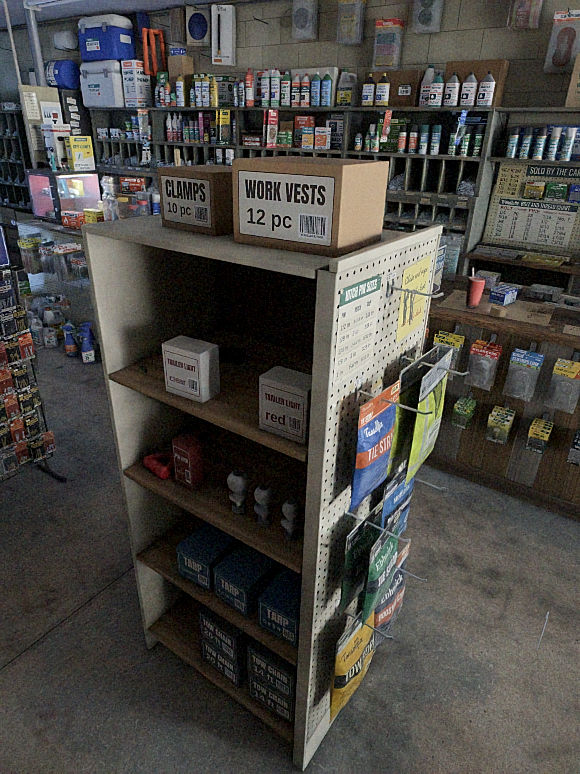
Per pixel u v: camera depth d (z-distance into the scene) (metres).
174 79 5.146
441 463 2.905
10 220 7.362
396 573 1.537
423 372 1.249
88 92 5.600
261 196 0.978
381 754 1.580
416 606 2.078
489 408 2.633
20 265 6.903
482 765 1.559
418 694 1.752
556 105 3.580
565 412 2.418
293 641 1.366
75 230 4.212
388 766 1.550
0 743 1.581
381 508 1.251
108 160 5.953
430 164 4.007
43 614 2.001
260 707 1.582
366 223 1.021
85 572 2.194
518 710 1.711
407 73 3.879
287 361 1.463
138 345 1.422
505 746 1.609
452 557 2.324
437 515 2.578
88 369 4.017
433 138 3.826
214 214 1.086
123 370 1.382
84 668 1.806
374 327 1.044
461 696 1.749
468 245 3.911
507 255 3.791
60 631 1.935
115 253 1.276
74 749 1.571
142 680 1.772
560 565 2.297
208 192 1.074
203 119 4.988
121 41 5.265
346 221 0.939
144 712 1.675
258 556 1.513
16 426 2.482
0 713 1.661
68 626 1.956
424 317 1.294
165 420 1.599
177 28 5.010
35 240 4.228
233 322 1.652
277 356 1.494
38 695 1.717
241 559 1.501
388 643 1.924
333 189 0.898
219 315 1.673
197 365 1.186
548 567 2.284
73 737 1.602
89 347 4.066
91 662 1.827
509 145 3.596
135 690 1.740
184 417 1.670
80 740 1.594
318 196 0.917
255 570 1.465
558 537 2.457
